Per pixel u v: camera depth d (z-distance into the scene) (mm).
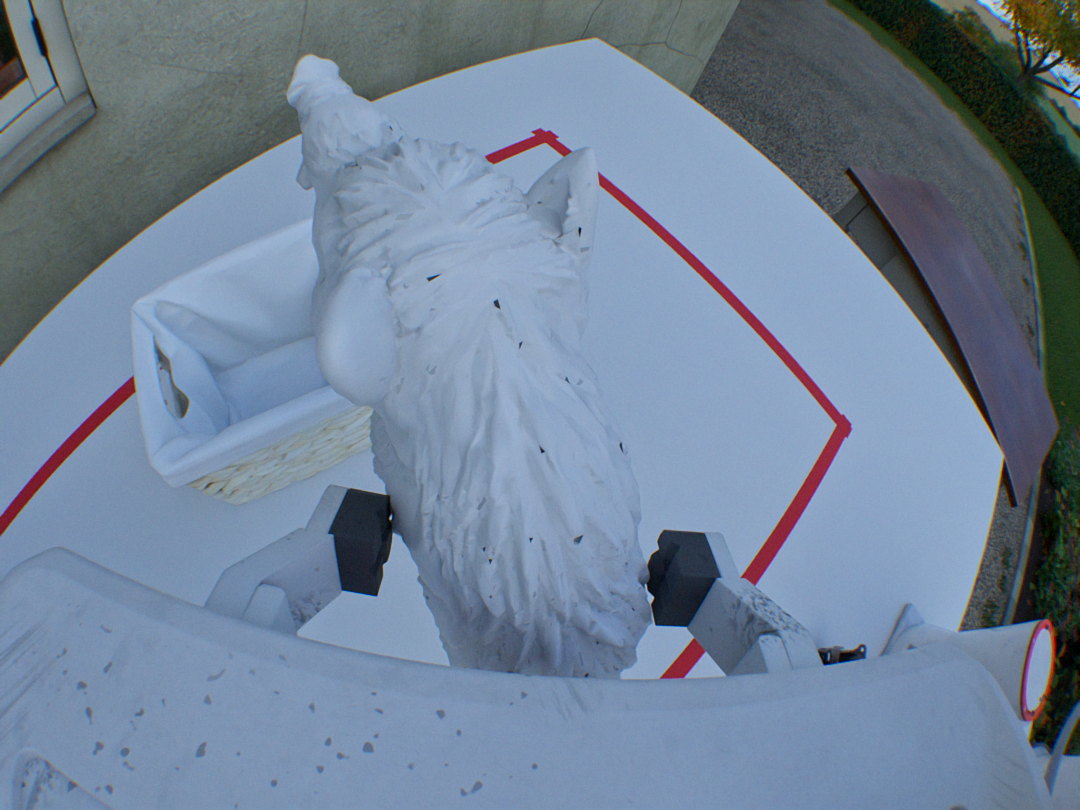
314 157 83
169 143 545
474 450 72
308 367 425
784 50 3208
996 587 1594
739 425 519
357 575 96
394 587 392
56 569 51
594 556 80
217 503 380
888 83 4087
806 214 706
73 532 325
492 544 74
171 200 638
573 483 74
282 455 346
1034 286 3129
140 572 336
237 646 55
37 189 373
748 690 63
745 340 565
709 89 2402
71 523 327
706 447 500
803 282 634
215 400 362
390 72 785
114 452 366
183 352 316
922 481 561
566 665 91
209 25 425
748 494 491
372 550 92
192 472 269
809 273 646
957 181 3358
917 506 543
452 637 101
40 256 455
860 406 576
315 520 92
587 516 76
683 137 703
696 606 102
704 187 660
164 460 255
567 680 63
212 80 516
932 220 1075
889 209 993
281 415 282
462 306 67
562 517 74
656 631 422
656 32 1207
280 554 81
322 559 89
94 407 374
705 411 516
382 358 61
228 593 70
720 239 622
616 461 81
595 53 766
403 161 66
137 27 329
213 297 324
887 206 996
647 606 104
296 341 429
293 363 426
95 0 233
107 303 414
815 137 2527
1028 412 894
